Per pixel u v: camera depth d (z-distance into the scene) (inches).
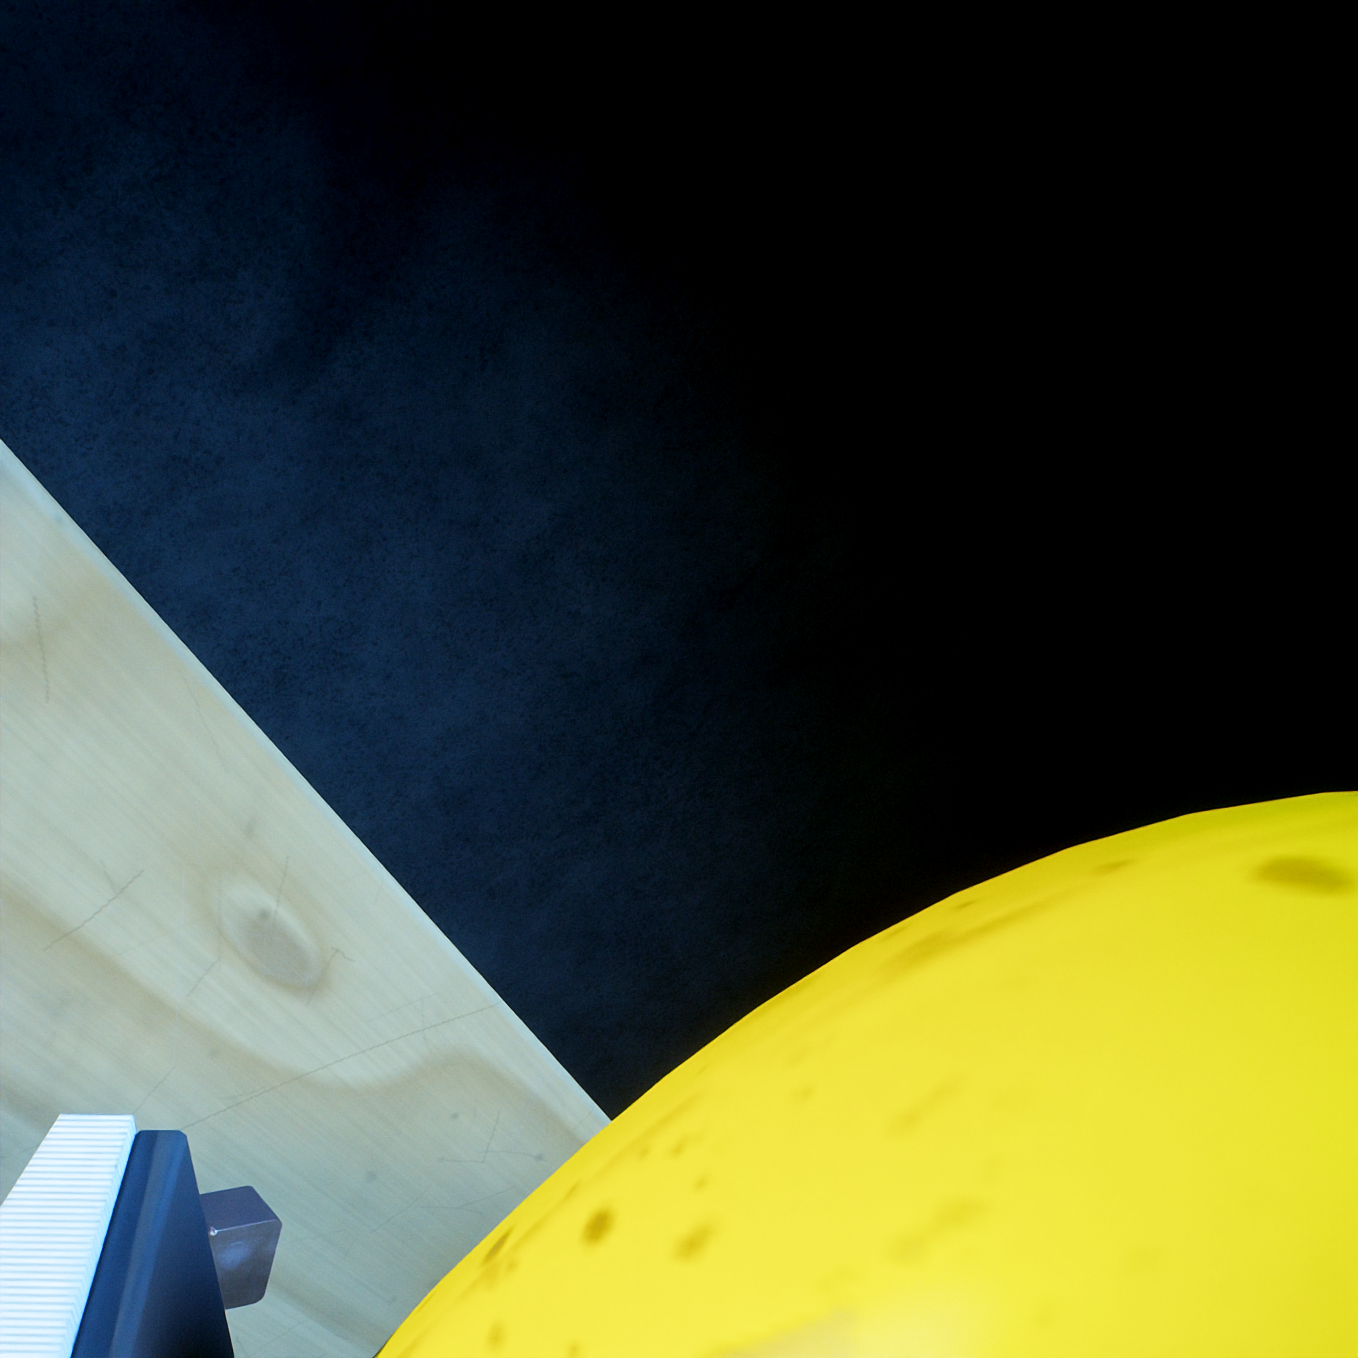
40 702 13.20
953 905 2.18
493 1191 20.36
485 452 54.13
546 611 59.51
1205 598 76.11
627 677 63.33
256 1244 17.91
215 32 42.52
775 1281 1.97
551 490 56.24
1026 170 56.42
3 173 42.45
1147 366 64.93
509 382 52.85
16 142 42.12
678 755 67.34
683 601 62.10
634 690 63.93
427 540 55.32
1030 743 77.32
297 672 56.43
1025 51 53.42
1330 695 72.94
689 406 56.53
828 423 59.69
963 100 53.57
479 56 45.86
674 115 49.51
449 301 50.15
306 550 53.52
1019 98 54.45
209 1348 2.99
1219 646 76.25
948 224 56.43
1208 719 74.72
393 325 49.85
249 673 55.59
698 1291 2.04
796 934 78.84
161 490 49.96
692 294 53.75
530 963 71.60
